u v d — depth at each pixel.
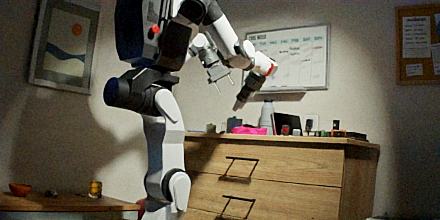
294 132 1.738
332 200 1.550
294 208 1.652
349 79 2.052
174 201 1.637
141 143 2.638
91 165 2.342
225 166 1.912
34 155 2.057
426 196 1.705
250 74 1.929
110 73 2.455
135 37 1.568
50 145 2.136
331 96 2.107
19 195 1.796
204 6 1.497
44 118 2.110
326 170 1.587
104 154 2.415
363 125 1.970
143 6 1.529
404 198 1.775
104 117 2.420
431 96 1.757
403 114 1.840
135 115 2.603
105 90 1.561
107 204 1.990
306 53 2.223
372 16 2.004
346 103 2.047
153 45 1.564
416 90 1.811
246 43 1.665
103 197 2.228
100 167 2.391
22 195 1.803
